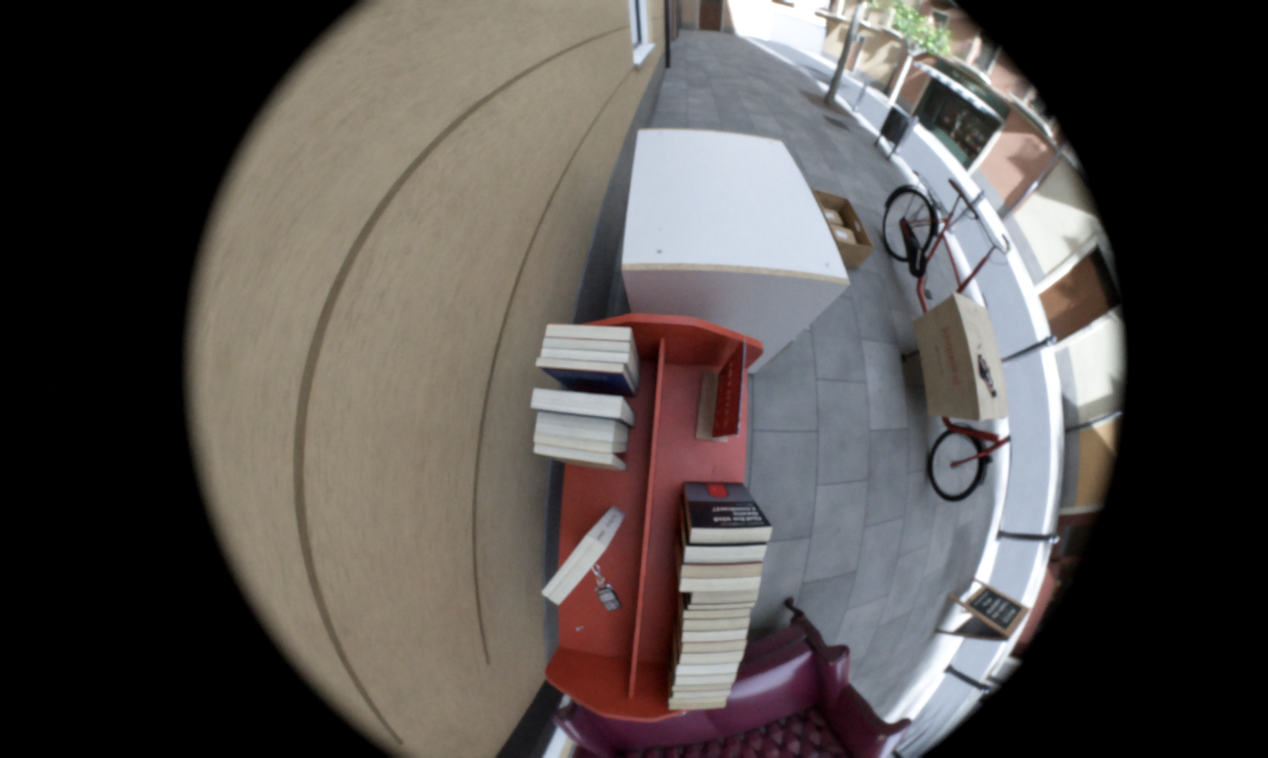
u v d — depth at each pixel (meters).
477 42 0.173
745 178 0.695
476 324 0.478
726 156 0.736
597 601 0.458
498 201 0.466
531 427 0.754
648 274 0.611
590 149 0.922
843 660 0.431
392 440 0.270
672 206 0.655
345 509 0.158
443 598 0.289
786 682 0.499
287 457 0.087
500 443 0.586
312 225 0.099
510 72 0.309
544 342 0.412
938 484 1.020
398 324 0.280
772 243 0.611
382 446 0.249
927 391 1.109
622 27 0.764
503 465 0.594
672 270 0.594
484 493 0.503
